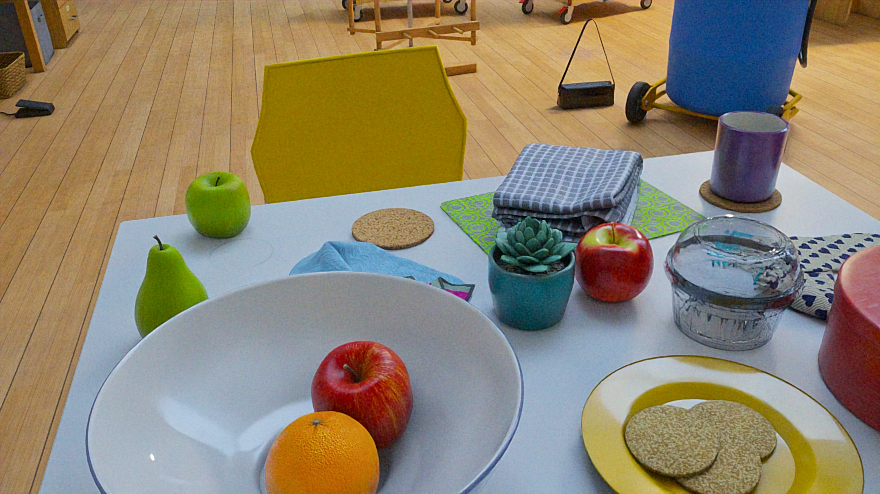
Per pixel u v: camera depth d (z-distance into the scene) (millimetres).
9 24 4255
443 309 604
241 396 592
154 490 490
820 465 539
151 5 5926
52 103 3679
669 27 4873
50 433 1675
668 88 3286
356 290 635
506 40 4677
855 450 547
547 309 697
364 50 4546
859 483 520
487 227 900
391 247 859
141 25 5302
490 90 3792
